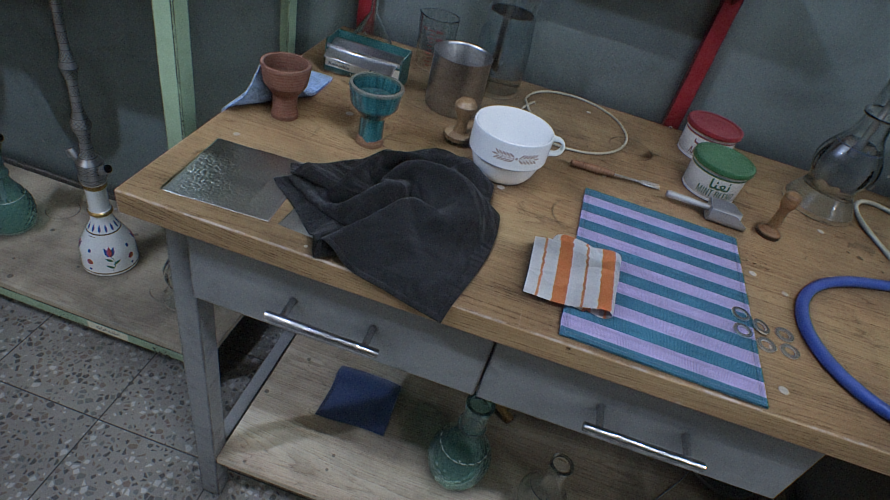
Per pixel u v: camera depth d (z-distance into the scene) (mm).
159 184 701
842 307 805
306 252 664
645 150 1056
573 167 950
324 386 1289
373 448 1200
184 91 920
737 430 680
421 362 752
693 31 1068
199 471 1247
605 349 640
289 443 1169
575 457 1284
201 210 681
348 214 691
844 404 657
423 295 650
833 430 623
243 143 805
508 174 830
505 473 1219
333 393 1274
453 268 693
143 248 1572
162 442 1279
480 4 1138
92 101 1537
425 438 1243
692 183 963
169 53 873
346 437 1206
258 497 1232
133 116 1532
